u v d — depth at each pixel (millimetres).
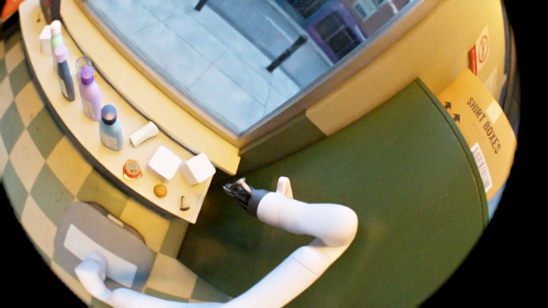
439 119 216
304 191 453
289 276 144
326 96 487
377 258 147
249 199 351
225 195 788
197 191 557
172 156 494
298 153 603
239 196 367
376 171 308
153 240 615
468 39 178
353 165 379
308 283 131
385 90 396
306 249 184
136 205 693
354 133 448
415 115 290
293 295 116
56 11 265
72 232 185
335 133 517
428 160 199
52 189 294
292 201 293
